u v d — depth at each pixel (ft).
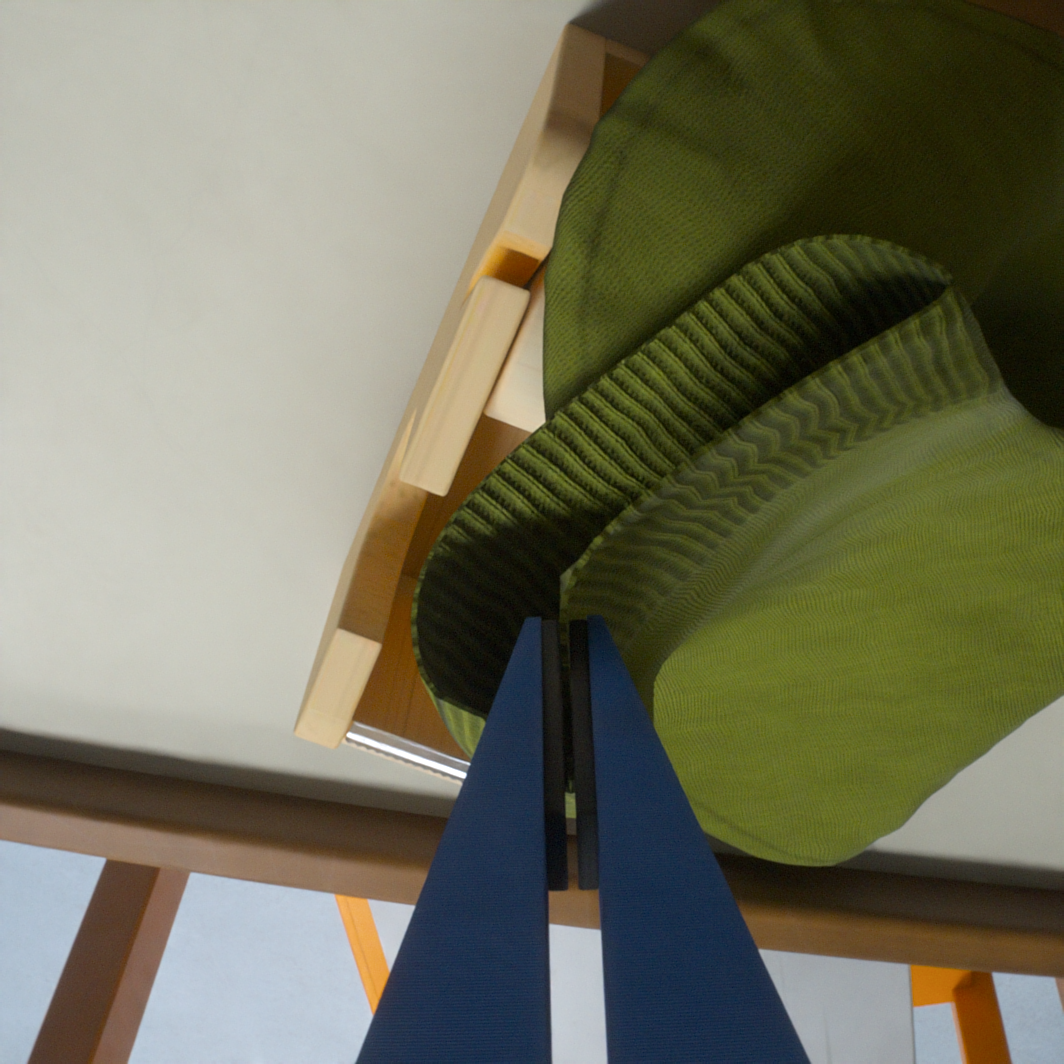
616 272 0.662
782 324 0.656
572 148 0.659
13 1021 4.522
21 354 0.908
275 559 0.962
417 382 0.891
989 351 0.643
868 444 0.705
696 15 0.811
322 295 0.887
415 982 0.453
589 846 0.544
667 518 0.642
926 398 0.665
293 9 0.816
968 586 0.901
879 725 0.956
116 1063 1.989
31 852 4.226
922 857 1.043
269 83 0.834
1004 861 1.043
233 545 0.958
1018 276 0.801
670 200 0.659
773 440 0.633
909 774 0.961
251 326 0.896
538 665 0.595
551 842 0.543
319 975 4.372
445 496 0.903
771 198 0.664
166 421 0.924
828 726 0.968
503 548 0.677
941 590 0.904
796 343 0.664
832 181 0.670
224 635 0.987
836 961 2.914
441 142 0.846
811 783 0.985
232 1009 4.448
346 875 1.008
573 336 0.670
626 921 0.474
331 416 0.919
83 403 0.920
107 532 0.958
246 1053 4.525
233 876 1.014
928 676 0.935
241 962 4.364
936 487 0.825
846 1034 2.996
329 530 0.952
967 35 0.707
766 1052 0.425
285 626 0.982
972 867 1.046
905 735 0.953
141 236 0.874
